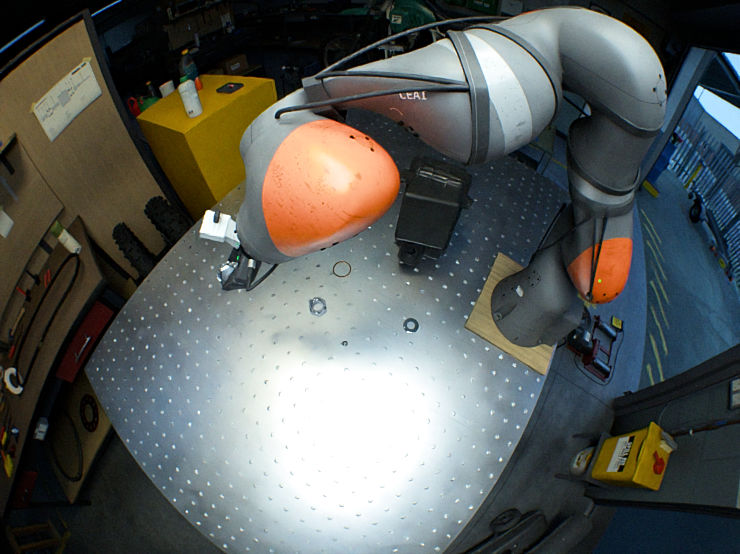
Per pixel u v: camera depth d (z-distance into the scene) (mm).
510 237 915
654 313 1482
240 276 387
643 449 509
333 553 458
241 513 506
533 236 919
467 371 701
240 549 440
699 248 1910
